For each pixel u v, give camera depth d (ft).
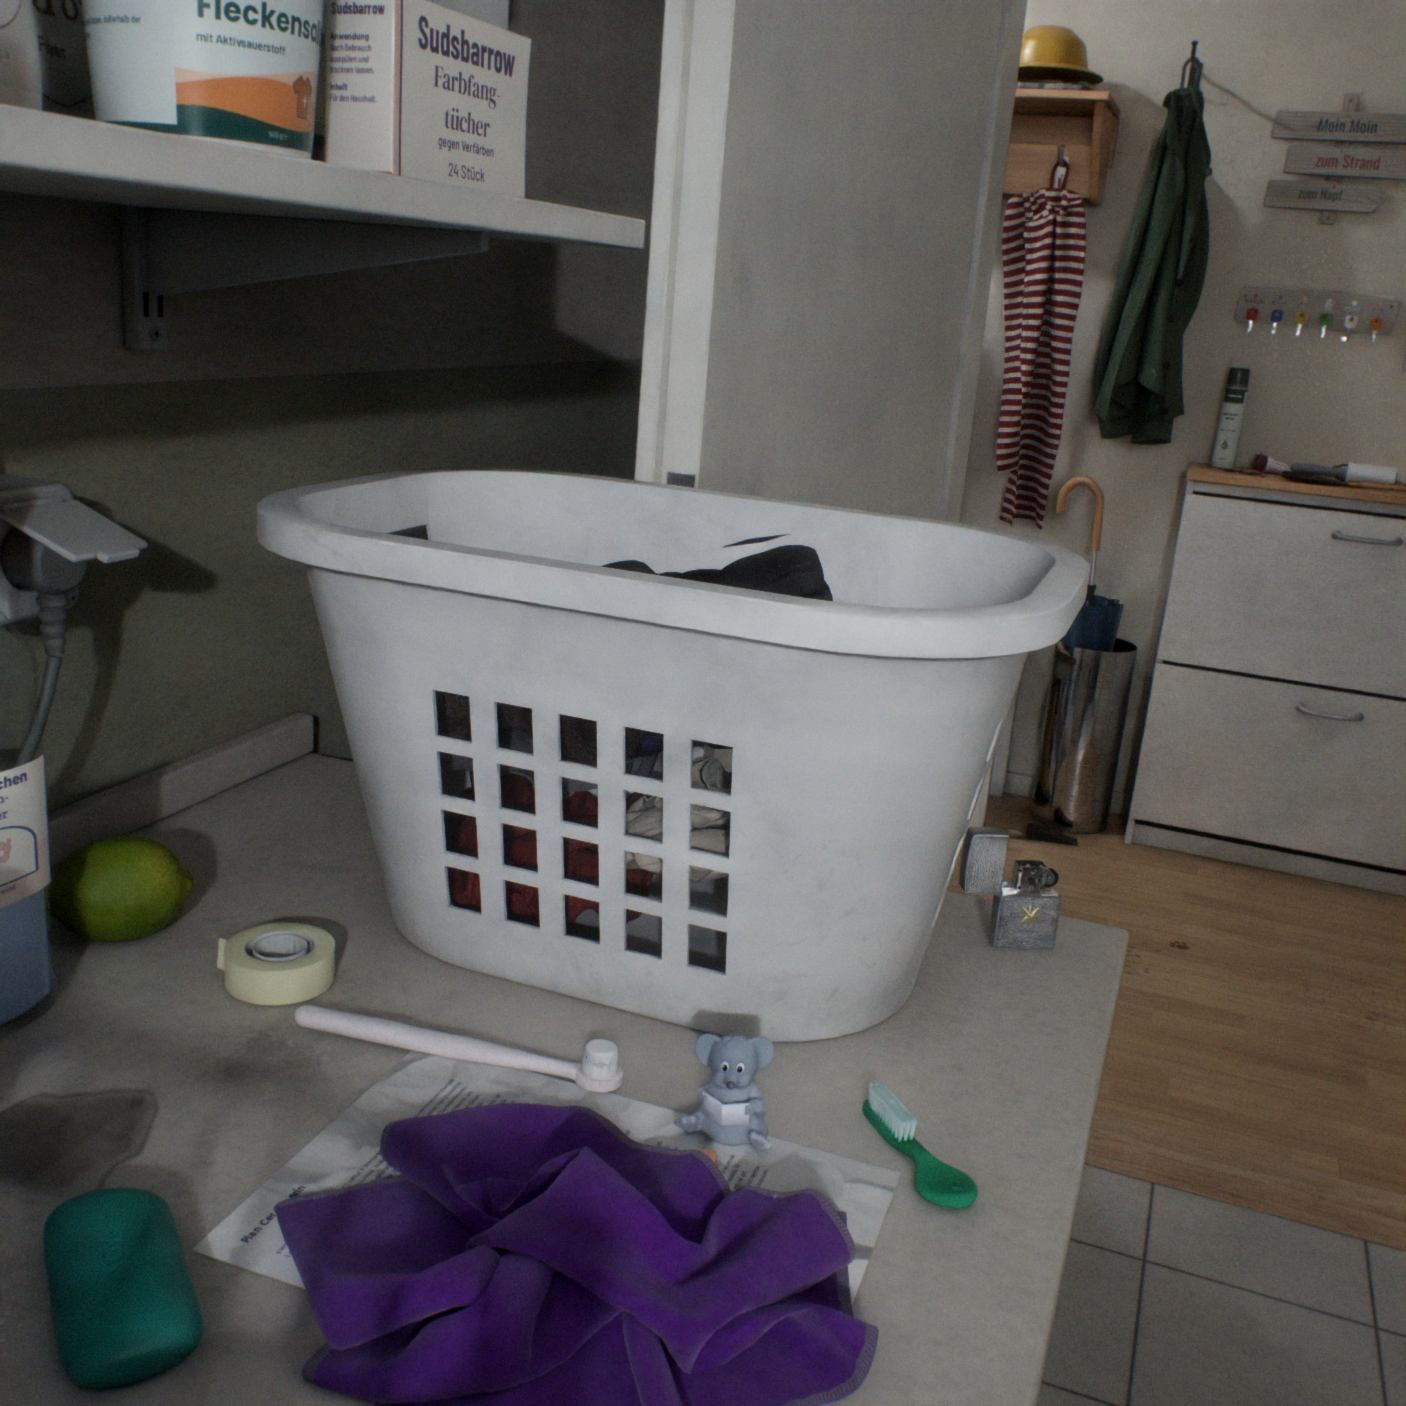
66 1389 1.508
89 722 2.829
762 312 3.344
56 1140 1.915
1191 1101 7.800
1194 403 11.250
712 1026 2.313
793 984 2.250
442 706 2.452
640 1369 1.503
